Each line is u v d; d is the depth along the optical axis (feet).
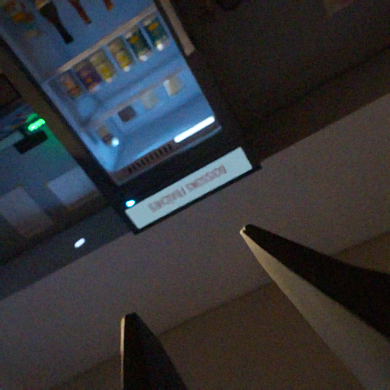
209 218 5.701
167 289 6.298
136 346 0.235
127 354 0.233
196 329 6.360
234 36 5.987
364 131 5.171
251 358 5.365
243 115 6.559
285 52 6.129
